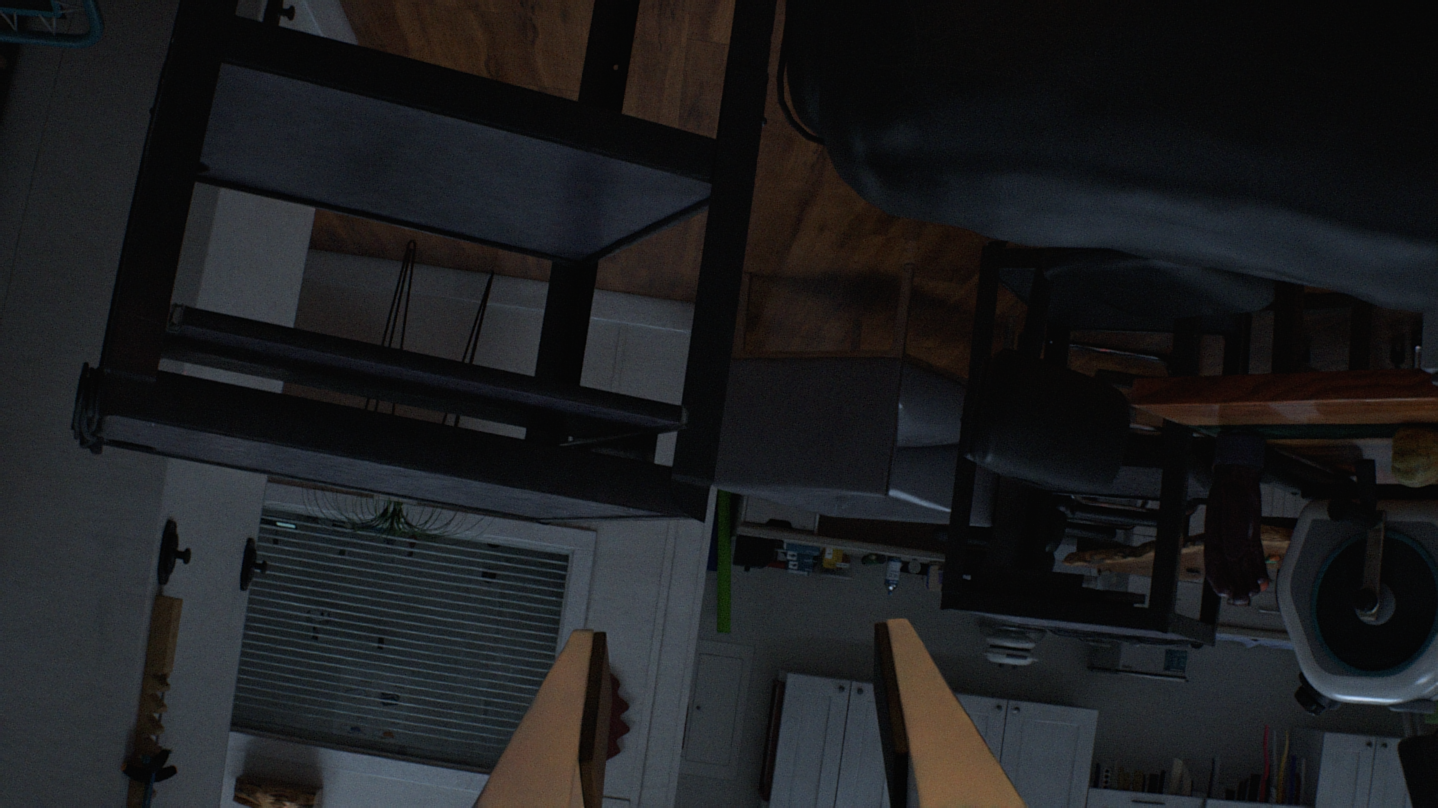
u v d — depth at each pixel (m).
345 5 3.121
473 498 1.952
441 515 5.482
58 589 2.424
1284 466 2.453
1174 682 7.529
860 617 7.491
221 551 2.871
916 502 5.126
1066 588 3.568
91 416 1.654
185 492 2.586
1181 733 7.492
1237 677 7.550
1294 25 0.666
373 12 3.145
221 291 2.640
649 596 5.497
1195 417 2.300
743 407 4.923
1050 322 4.287
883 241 4.434
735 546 7.171
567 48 3.228
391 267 5.605
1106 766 7.448
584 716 0.216
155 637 2.467
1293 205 0.680
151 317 1.451
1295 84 0.667
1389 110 0.668
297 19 2.844
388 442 1.547
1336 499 2.230
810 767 6.991
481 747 5.692
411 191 1.968
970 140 0.670
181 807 2.766
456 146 1.743
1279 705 7.541
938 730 0.208
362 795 5.332
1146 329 4.200
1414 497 2.347
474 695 5.715
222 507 2.841
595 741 0.212
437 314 5.603
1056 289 3.914
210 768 2.957
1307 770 7.248
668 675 5.460
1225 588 2.290
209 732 2.923
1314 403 2.058
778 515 6.957
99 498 2.451
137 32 2.572
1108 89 0.664
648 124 1.699
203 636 2.809
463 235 2.170
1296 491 2.522
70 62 2.558
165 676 2.507
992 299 3.753
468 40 3.250
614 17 2.312
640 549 5.520
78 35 2.117
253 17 2.588
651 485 1.665
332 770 5.339
